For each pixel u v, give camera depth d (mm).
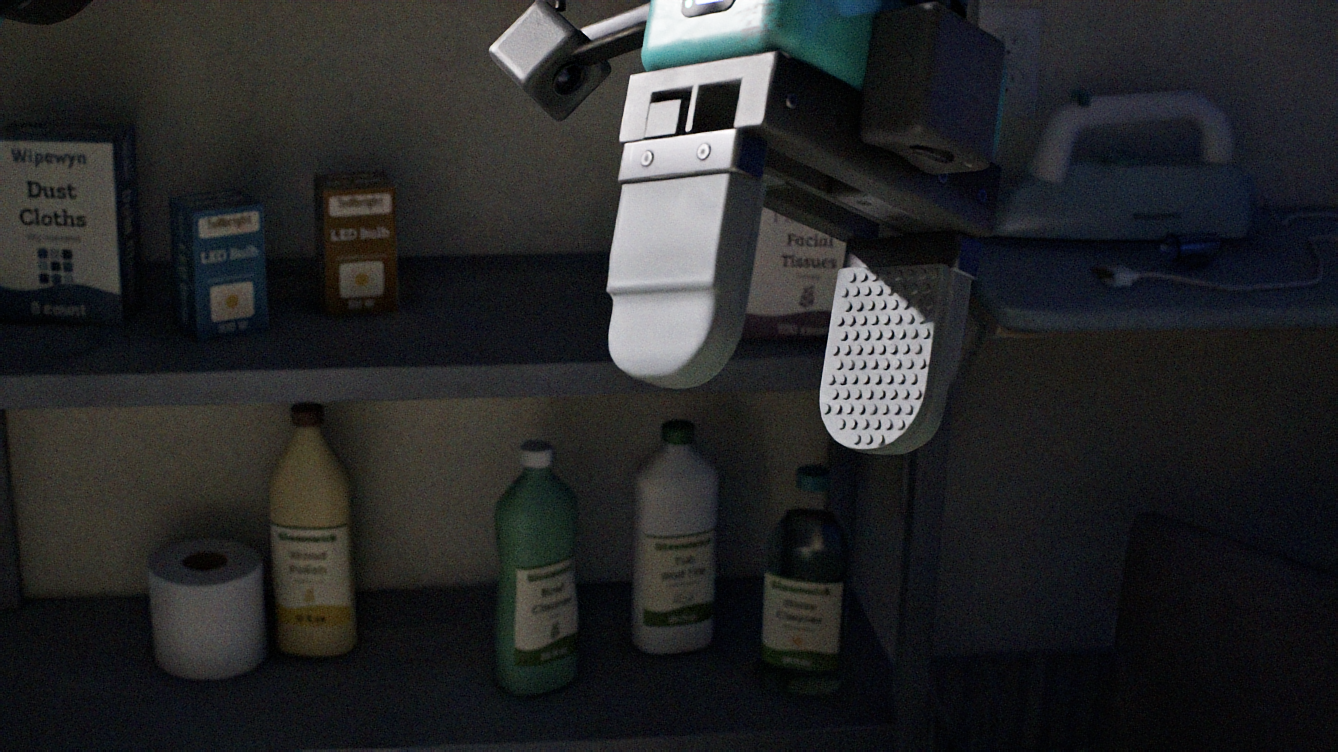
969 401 2122
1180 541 1704
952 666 2228
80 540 2038
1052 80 2016
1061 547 2197
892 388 544
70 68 1876
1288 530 2232
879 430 544
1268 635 1603
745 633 2008
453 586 2112
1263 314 1739
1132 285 1790
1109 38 2009
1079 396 2138
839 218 564
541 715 1838
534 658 1856
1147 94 1904
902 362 544
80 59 1875
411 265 1936
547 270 1930
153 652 1929
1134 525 1745
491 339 1727
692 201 491
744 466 2111
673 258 492
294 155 1936
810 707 1864
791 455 2114
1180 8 2008
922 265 547
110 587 2059
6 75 1869
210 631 1862
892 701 1849
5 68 1867
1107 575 2217
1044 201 1894
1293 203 2098
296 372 1644
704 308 483
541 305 1823
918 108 491
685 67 508
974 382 2116
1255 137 2067
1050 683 2213
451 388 1667
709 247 483
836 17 500
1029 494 2169
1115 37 2010
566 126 1964
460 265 1940
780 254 1718
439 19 1912
